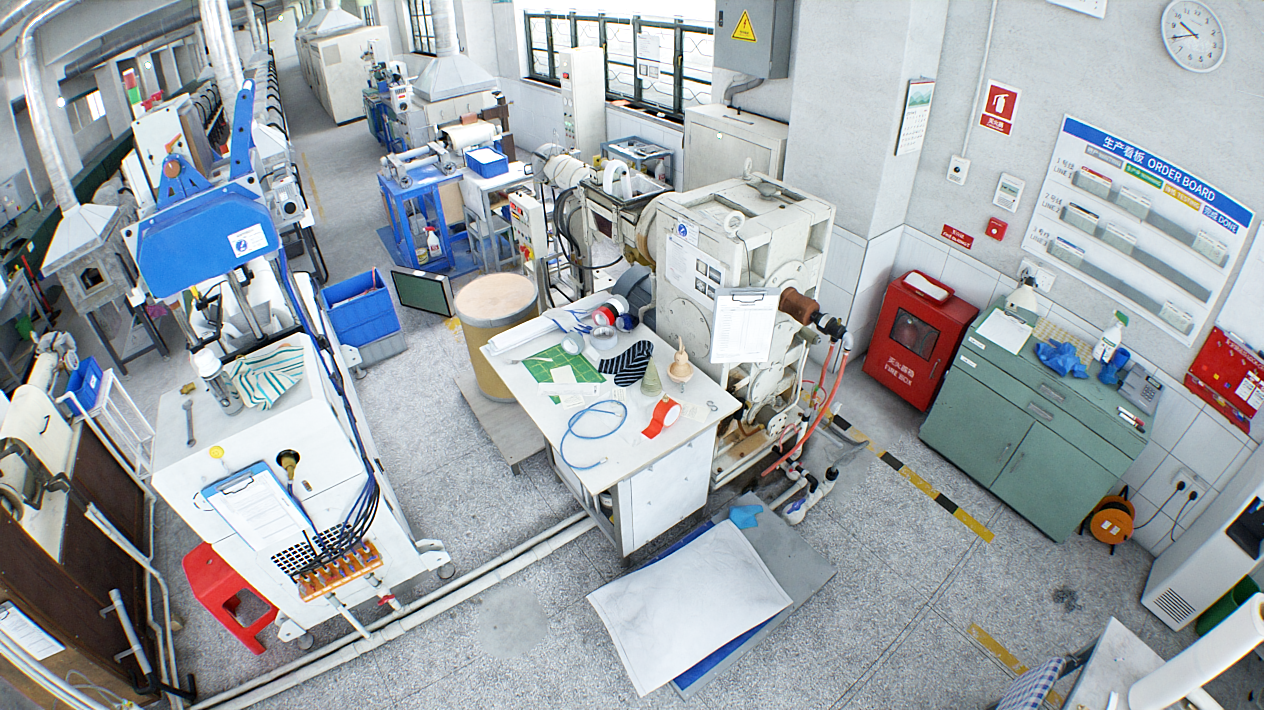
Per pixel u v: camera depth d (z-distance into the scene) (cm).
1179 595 144.9
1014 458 206.6
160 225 112.1
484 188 344.5
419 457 257.6
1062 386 176.2
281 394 129.3
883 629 182.8
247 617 180.3
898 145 215.6
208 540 126.1
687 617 169.8
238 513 127.3
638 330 220.3
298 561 153.0
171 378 304.2
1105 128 155.0
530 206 268.5
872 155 223.5
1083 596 177.2
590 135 454.5
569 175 279.5
